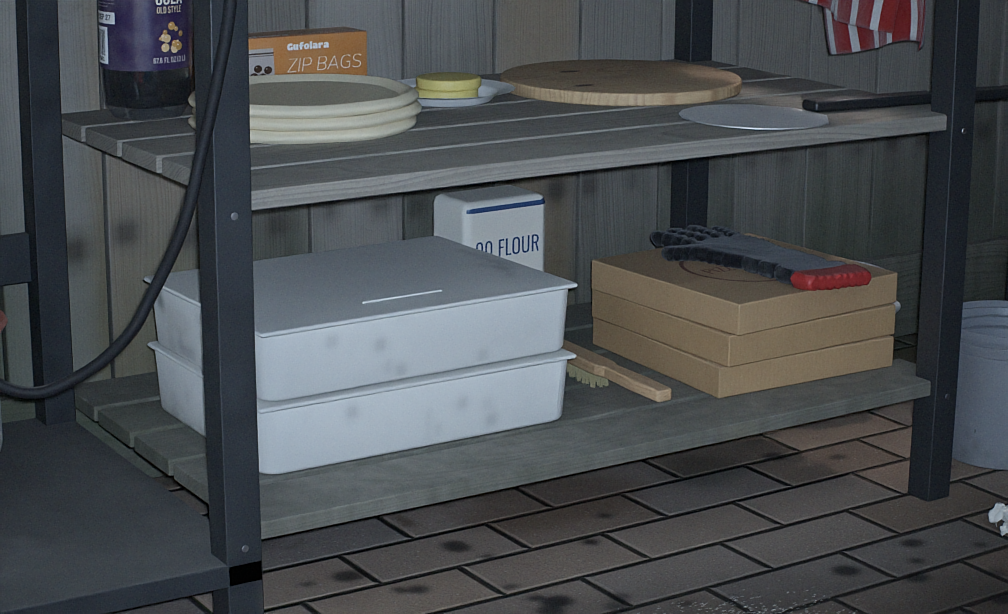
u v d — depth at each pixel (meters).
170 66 2.275
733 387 2.425
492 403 2.268
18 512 2.116
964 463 2.674
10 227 2.417
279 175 1.991
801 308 2.449
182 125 2.277
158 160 2.098
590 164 2.128
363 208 2.686
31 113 2.304
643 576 2.291
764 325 2.416
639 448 2.255
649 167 2.934
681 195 2.878
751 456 2.701
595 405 2.390
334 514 2.051
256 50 2.415
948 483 2.541
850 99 2.410
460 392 2.239
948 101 2.399
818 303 2.466
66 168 2.441
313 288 2.265
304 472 2.154
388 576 2.285
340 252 2.442
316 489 2.100
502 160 2.075
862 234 3.203
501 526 2.443
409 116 2.231
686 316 2.463
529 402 2.297
